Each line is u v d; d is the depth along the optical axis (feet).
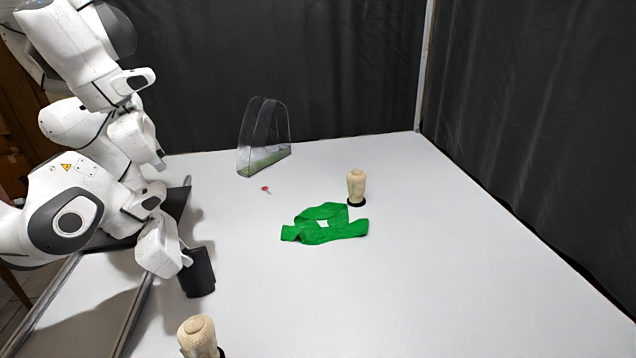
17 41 2.630
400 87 4.957
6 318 5.688
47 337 2.301
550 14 2.642
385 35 4.535
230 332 2.273
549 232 2.869
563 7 2.539
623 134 2.195
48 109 2.533
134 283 2.704
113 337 2.278
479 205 3.441
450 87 4.248
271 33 4.307
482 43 3.466
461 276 2.618
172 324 2.348
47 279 6.451
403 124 5.278
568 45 2.474
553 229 2.826
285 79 4.641
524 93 2.999
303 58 4.512
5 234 1.672
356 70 4.692
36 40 1.639
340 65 4.660
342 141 5.045
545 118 2.763
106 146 2.850
